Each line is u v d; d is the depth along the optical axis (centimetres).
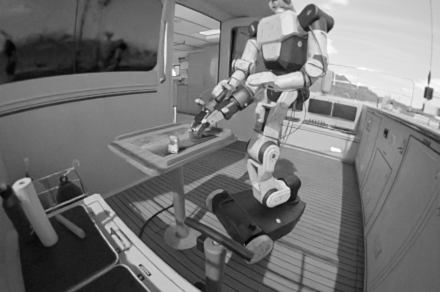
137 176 173.6
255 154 98.9
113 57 119.4
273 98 92.9
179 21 245.4
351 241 104.4
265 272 89.3
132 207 137.3
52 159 101.7
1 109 63.9
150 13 126.6
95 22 95.4
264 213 116.3
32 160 88.5
